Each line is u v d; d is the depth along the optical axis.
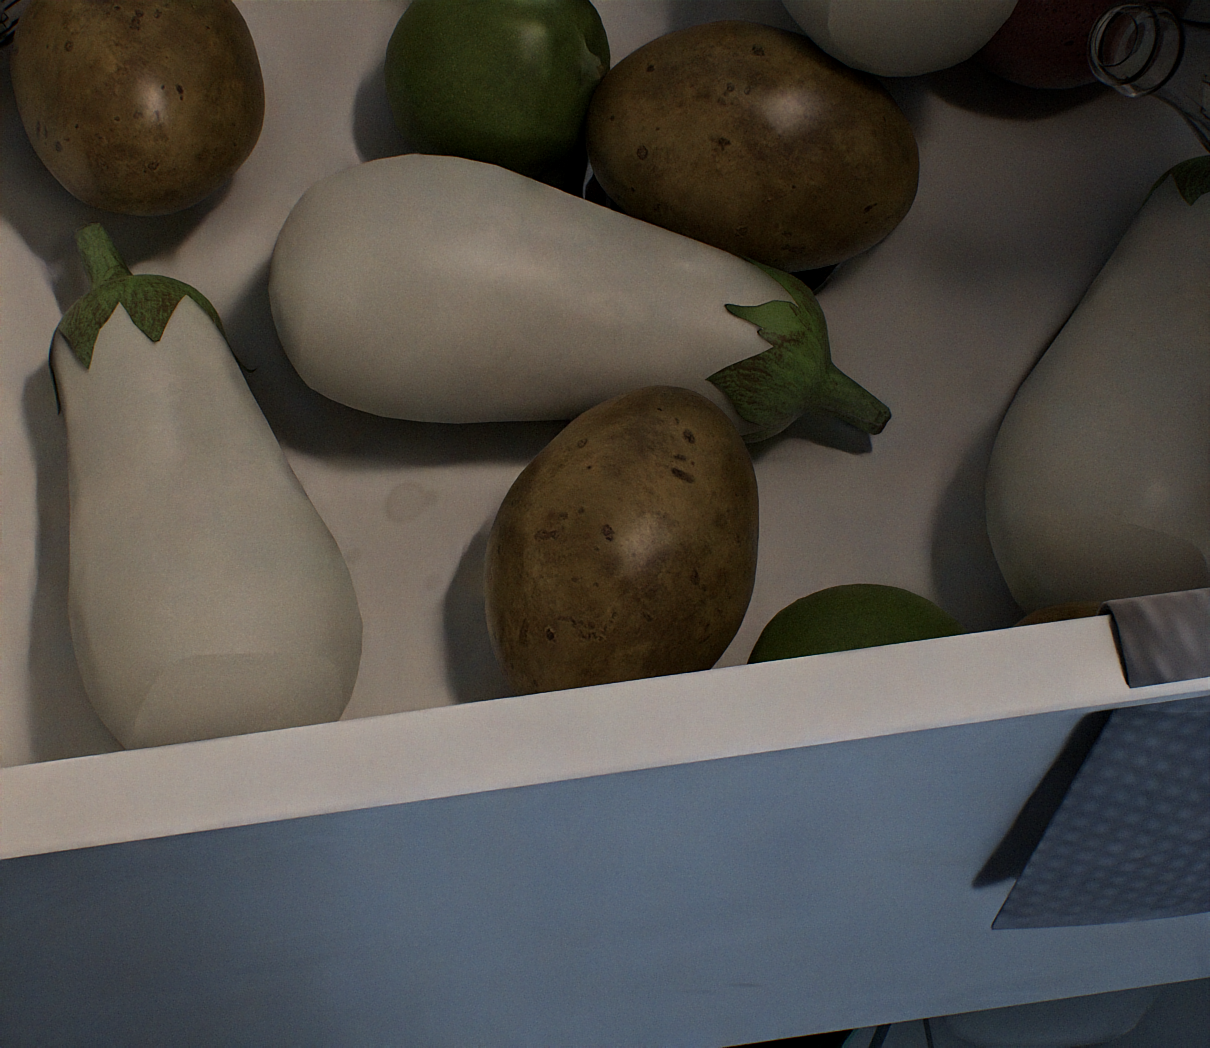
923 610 0.681
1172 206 0.741
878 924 0.575
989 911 0.579
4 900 0.438
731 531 0.689
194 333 0.730
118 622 0.667
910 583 0.745
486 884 0.480
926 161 0.801
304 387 0.773
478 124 0.754
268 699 0.664
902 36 0.714
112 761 0.392
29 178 0.803
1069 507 0.679
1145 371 0.691
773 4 0.824
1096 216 0.792
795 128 0.729
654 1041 0.689
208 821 0.389
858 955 0.609
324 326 0.713
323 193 0.724
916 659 0.397
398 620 0.743
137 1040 0.579
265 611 0.665
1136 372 0.691
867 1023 0.714
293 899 0.468
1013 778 0.460
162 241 0.793
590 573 0.675
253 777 0.391
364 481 0.761
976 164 0.800
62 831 0.388
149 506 0.681
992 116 0.807
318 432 0.767
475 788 0.391
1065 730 0.432
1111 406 0.685
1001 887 0.555
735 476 0.695
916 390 0.770
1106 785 0.445
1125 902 0.523
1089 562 0.679
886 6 0.707
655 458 0.688
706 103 0.730
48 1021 0.543
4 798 0.390
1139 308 0.711
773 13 0.823
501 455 0.763
